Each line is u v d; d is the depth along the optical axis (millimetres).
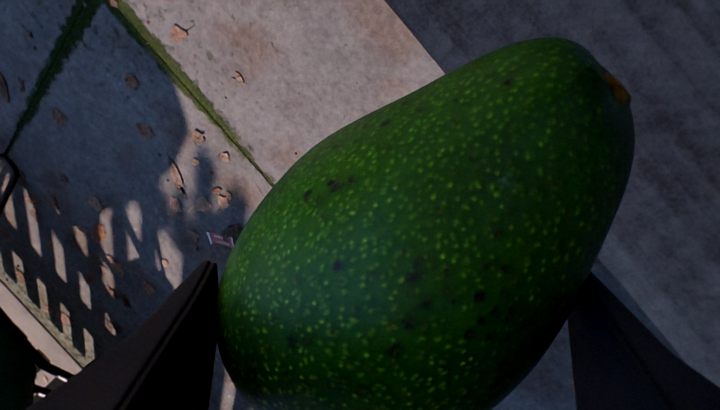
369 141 112
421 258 101
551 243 104
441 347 102
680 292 358
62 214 2177
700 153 317
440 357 103
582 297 123
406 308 101
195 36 1512
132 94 1715
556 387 1509
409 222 102
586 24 313
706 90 302
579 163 104
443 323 101
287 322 108
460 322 102
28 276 2519
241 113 1562
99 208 2049
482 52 345
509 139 103
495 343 105
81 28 1684
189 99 1623
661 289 363
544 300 106
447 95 110
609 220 111
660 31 299
